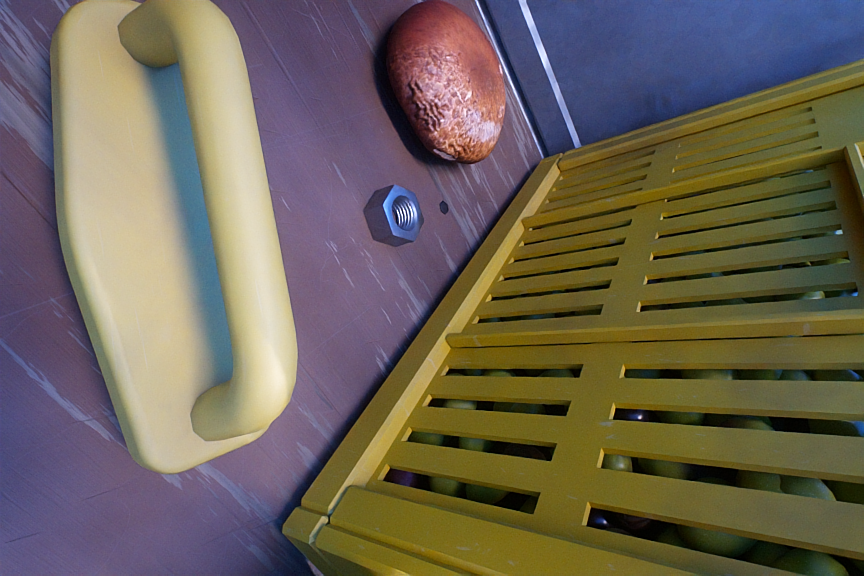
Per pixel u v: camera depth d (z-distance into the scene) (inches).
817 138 10.04
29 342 5.79
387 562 5.98
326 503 7.41
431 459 7.61
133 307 5.33
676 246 9.24
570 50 15.47
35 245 5.97
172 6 4.78
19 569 5.45
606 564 4.76
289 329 4.85
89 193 5.15
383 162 11.11
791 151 10.11
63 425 5.93
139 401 5.26
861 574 4.88
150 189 5.64
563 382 7.64
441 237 12.43
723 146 12.03
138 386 5.26
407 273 11.22
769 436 5.38
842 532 4.35
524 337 8.76
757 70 13.51
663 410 6.46
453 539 5.82
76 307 6.20
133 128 5.59
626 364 7.34
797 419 6.36
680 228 9.74
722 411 5.99
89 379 6.20
